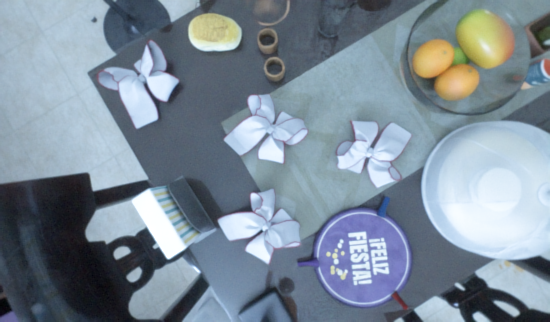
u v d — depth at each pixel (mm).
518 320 493
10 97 1285
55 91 1286
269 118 506
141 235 601
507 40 412
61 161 1275
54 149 1277
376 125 503
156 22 1268
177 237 391
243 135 503
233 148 522
